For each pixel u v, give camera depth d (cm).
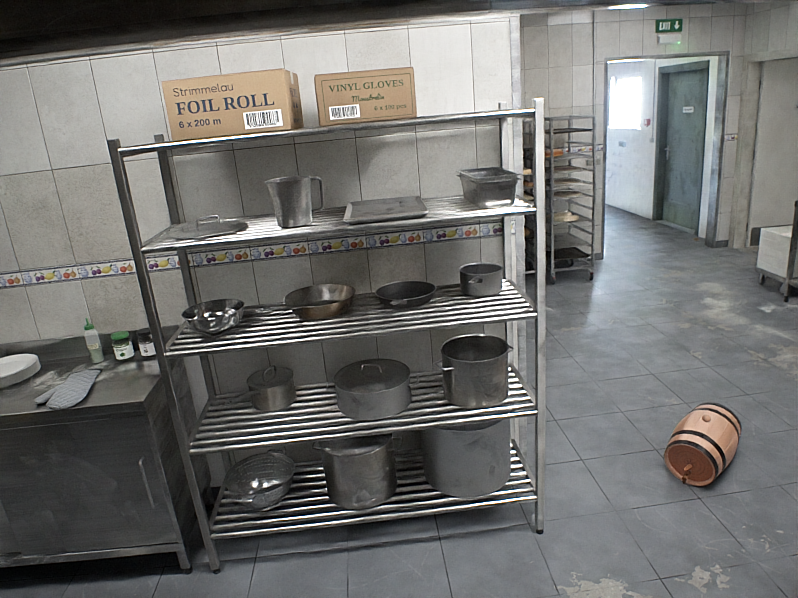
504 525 250.9
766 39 546.1
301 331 218.0
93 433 211.3
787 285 466.3
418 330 209.3
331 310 223.3
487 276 231.6
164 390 229.3
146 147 181.6
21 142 224.3
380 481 238.1
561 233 619.1
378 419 233.1
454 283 258.2
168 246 192.4
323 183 239.6
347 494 237.1
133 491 220.6
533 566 226.5
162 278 246.8
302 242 246.8
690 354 395.1
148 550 229.3
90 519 223.3
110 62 217.9
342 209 233.9
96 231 238.1
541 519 240.9
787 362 369.6
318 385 264.1
